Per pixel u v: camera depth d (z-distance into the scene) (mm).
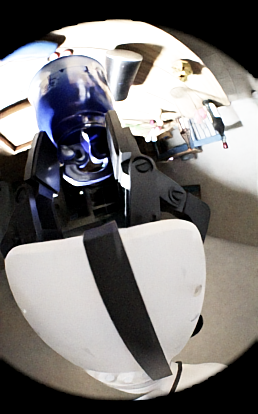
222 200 1373
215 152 1221
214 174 1389
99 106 53
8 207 2270
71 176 69
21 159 1615
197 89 203
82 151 72
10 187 2528
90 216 4800
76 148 70
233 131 751
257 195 729
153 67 141
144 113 486
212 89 157
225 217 1370
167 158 1885
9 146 326
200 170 1617
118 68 120
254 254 695
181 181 2088
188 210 51
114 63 102
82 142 75
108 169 80
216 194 1459
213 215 1600
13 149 375
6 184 2259
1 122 151
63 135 58
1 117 136
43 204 57
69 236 3617
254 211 819
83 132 62
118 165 56
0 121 143
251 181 786
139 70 164
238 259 860
